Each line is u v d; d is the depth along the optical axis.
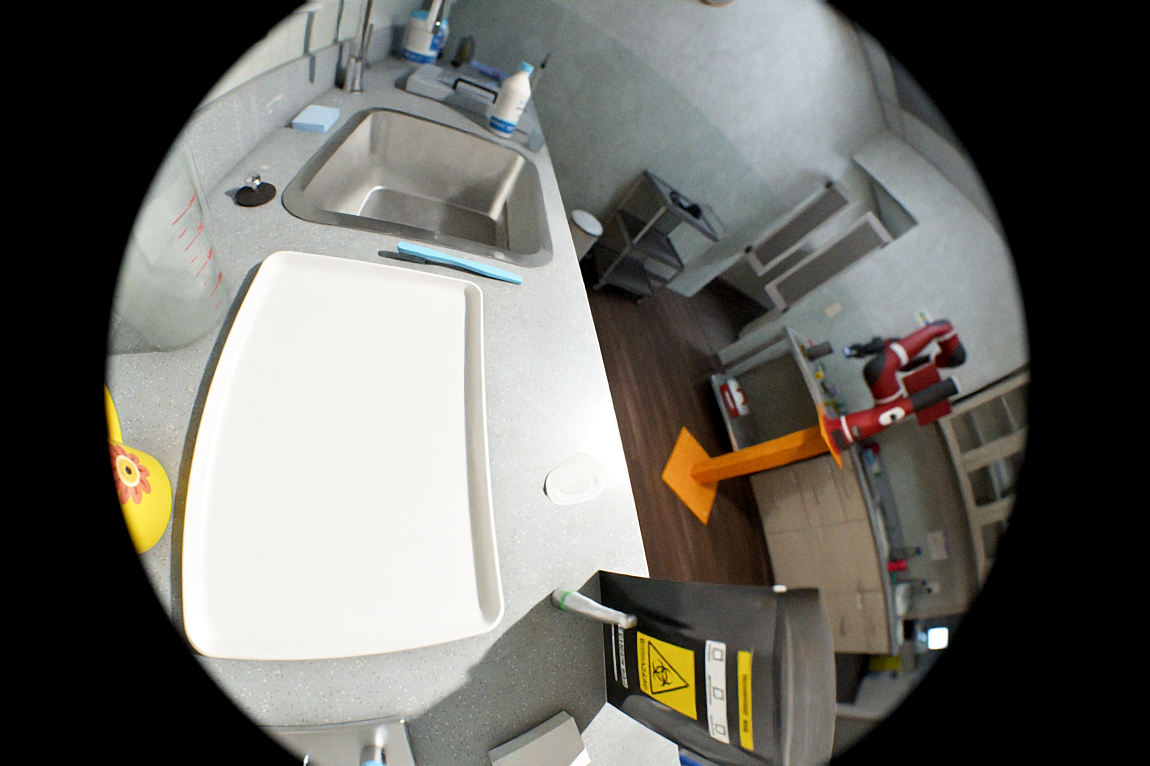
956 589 0.812
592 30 0.842
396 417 0.238
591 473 0.321
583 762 0.154
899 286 1.251
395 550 0.192
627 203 1.830
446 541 0.215
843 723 1.044
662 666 0.163
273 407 0.181
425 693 0.150
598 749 0.176
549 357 0.368
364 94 0.423
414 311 0.290
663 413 1.861
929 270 1.065
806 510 1.535
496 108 0.543
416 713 0.138
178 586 0.087
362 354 0.242
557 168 1.528
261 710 0.081
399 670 0.151
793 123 1.240
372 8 0.350
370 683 0.135
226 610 0.102
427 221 0.608
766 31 0.763
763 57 0.898
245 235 0.209
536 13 0.749
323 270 0.247
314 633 0.132
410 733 0.127
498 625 0.205
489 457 0.272
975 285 0.817
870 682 1.716
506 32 0.810
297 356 0.207
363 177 0.484
